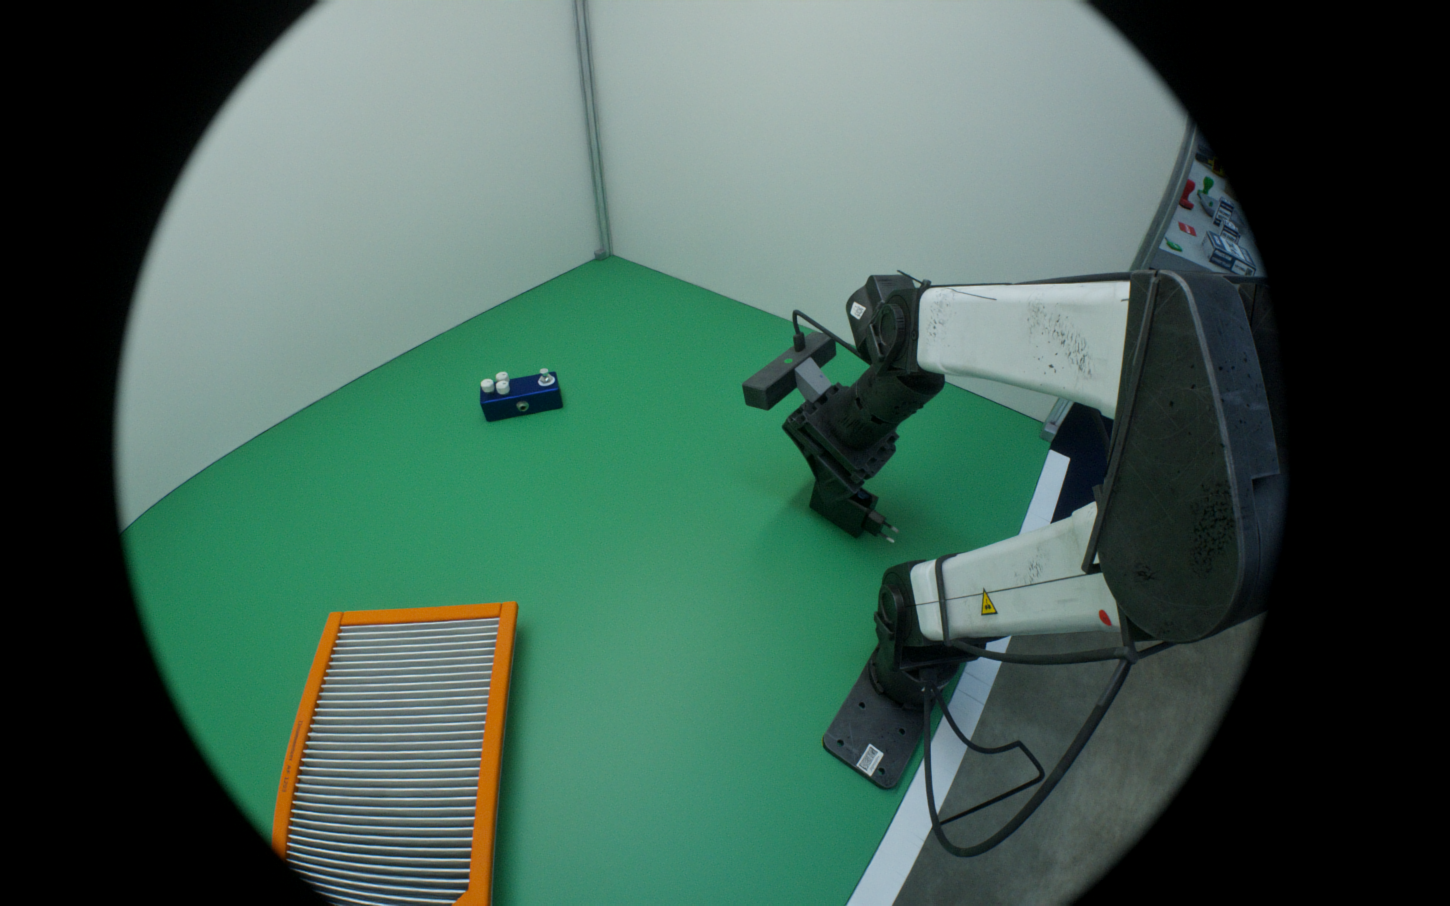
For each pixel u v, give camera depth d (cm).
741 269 92.4
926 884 85.4
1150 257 51.2
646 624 50.9
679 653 48.8
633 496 62.7
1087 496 113.2
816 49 62.9
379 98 63.7
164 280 51.7
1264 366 15.5
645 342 87.1
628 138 90.9
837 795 39.8
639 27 76.1
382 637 45.8
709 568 55.5
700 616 51.5
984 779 98.6
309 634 49.0
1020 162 56.3
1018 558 26.2
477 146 78.7
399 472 65.5
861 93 63.0
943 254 68.7
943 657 40.4
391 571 54.8
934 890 84.5
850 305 47.2
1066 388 21.9
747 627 50.7
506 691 41.9
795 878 35.6
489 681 42.8
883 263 75.1
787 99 69.5
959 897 83.0
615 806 39.3
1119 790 93.5
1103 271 56.9
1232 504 12.5
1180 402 14.3
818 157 71.8
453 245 83.7
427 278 82.6
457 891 31.3
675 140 85.1
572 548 57.3
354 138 63.8
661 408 74.7
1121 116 46.6
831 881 35.3
